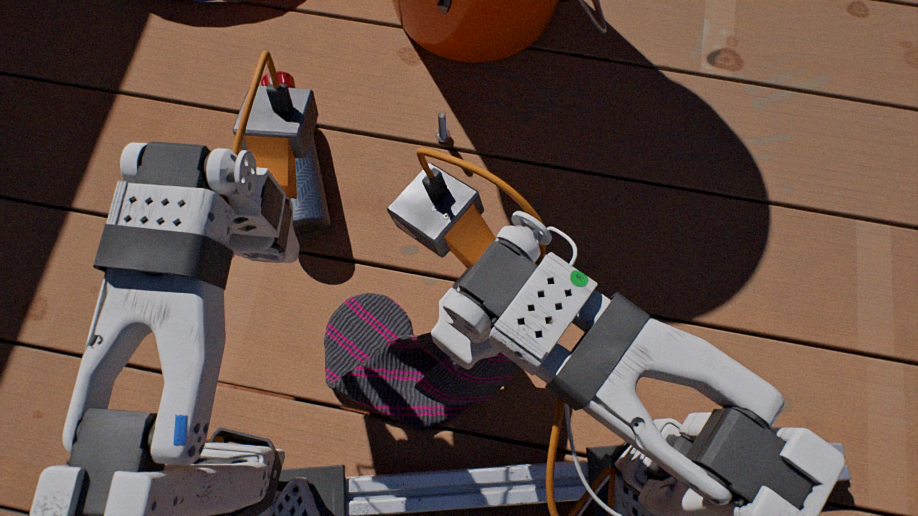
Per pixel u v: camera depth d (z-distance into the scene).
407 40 0.655
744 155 0.613
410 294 0.569
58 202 0.598
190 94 0.635
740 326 0.560
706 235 0.587
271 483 0.413
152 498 0.255
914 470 0.522
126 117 0.627
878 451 0.526
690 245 0.584
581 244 0.584
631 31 0.659
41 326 0.560
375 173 0.607
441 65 0.646
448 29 0.582
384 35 0.657
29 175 0.607
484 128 0.623
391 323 0.555
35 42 0.655
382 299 0.563
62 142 0.618
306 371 0.548
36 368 0.549
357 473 0.521
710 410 0.537
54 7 0.669
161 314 0.280
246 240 0.368
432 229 0.343
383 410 0.523
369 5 0.669
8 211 0.595
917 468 0.522
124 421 0.265
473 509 0.513
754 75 0.642
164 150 0.299
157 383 0.544
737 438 0.261
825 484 0.252
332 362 0.545
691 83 0.639
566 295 0.281
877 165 0.610
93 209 0.596
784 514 0.249
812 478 0.256
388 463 0.524
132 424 0.265
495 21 0.564
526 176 0.606
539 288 0.278
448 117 0.627
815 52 0.650
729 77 0.642
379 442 0.529
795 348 0.554
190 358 0.274
